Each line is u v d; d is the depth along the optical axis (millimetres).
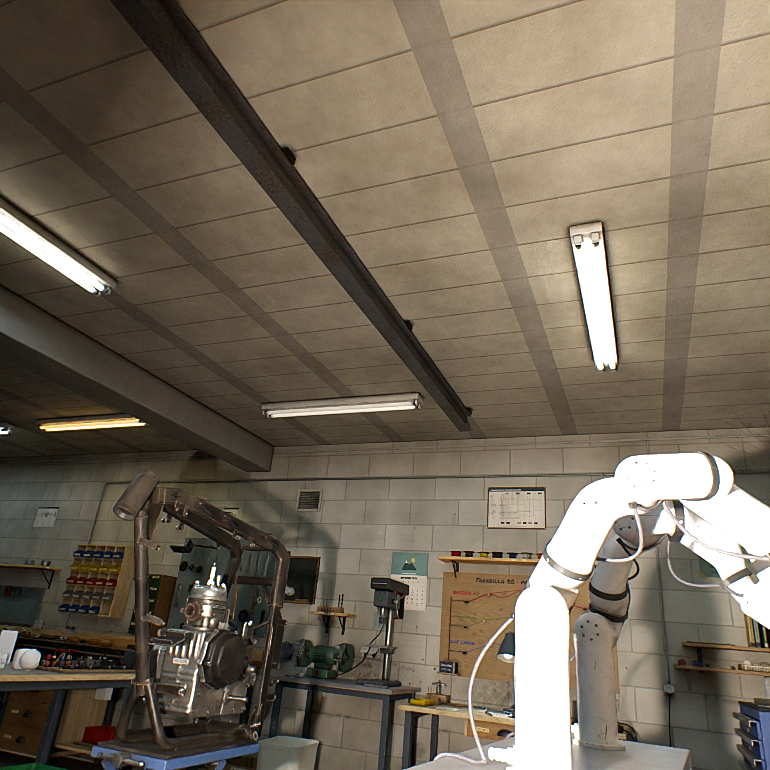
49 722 3233
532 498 4565
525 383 3852
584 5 1610
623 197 2254
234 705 1655
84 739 4699
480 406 4275
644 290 2794
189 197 2470
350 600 4781
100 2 1722
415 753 4175
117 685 3056
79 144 2247
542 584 1229
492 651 4228
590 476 4476
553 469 4598
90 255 2929
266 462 5492
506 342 3372
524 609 1101
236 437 5106
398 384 4044
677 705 3739
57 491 6460
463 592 4460
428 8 1654
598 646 1566
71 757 5143
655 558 4104
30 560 6016
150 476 1479
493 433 4771
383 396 4224
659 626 3939
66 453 6556
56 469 6598
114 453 6370
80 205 2580
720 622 3826
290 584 5010
